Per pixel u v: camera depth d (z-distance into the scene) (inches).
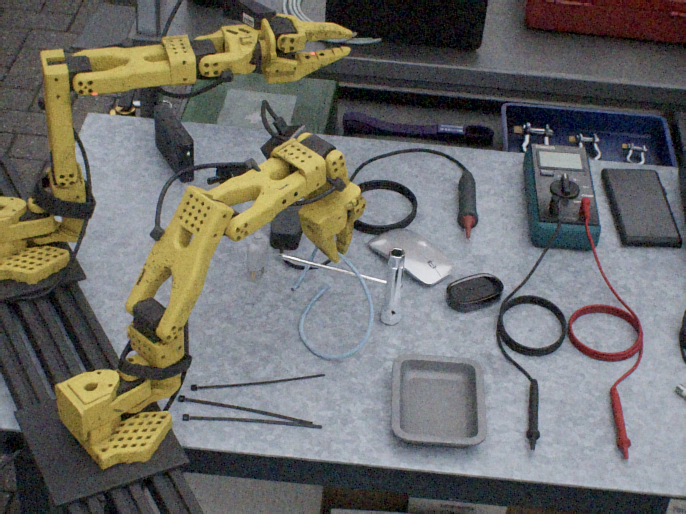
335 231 54.95
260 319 59.55
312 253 61.51
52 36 140.26
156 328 49.47
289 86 90.20
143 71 54.66
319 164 51.55
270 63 56.27
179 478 50.37
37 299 57.90
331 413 55.22
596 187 69.18
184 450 53.69
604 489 52.98
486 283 61.58
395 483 53.92
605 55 75.35
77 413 49.00
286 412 55.11
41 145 124.42
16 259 58.56
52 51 54.87
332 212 54.17
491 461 53.63
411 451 53.80
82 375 50.18
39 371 56.14
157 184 67.11
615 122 93.70
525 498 53.86
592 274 63.48
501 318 59.67
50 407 52.55
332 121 89.43
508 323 60.33
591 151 92.27
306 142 52.58
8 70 134.69
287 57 56.63
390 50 74.36
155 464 50.54
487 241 65.02
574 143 92.94
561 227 63.89
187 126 71.41
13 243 58.40
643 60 75.16
